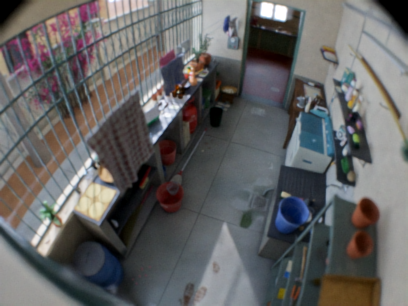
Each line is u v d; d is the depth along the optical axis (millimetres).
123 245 2373
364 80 1638
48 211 1608
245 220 2821
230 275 2404
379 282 825
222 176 3239
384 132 1212
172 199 3003
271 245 2234
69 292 363
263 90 4731
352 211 1167
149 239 2661
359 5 1548
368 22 1391
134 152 1478
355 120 1618
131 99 1225
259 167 3346
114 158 1255
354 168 1698
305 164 2588
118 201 2411
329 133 2496
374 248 1009
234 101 4397
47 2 811
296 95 3213
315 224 1487
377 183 1225
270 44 6218
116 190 1988
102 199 1920
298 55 3285
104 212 1849
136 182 2593
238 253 2563
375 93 1390
